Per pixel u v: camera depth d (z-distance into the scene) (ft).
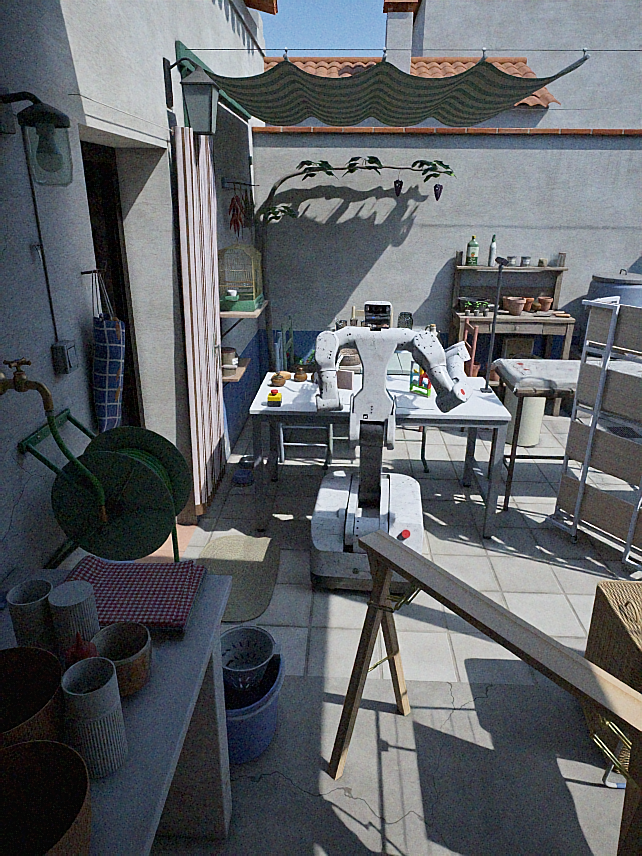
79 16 5.764
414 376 11.770
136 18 7.260
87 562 4.602
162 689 3.673
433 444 14.659
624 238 16.355
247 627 6.950
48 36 5.192
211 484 11.050
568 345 15.896
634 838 3.817
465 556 10.049
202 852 5.456
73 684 3.093
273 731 6.611
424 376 10.390
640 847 3.788
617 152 15.575
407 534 8.580
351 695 5.964
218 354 10.819
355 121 14.309
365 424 9.000
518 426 10.868
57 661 3.192
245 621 8.439
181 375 9.866
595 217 16.188
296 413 9.791
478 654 7.877
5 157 4.595
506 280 16.912
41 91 5.099
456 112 12.911
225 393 13.168
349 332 8.689
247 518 11.169
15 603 3.705
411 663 7.712
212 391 10.891
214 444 11.277
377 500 9.936
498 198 16.118
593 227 16.285
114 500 5.199
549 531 10.840
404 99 11.014
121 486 5.121
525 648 4.318
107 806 2.964
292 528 10.846
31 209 4.987
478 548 10.285
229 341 13.466
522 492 12.285
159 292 9.368
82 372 6.027
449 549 10.246
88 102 6.007
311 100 11.865
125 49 6.938
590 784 6.133
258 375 18.006
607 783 6.056
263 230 16.425
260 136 15.809
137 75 7.342
